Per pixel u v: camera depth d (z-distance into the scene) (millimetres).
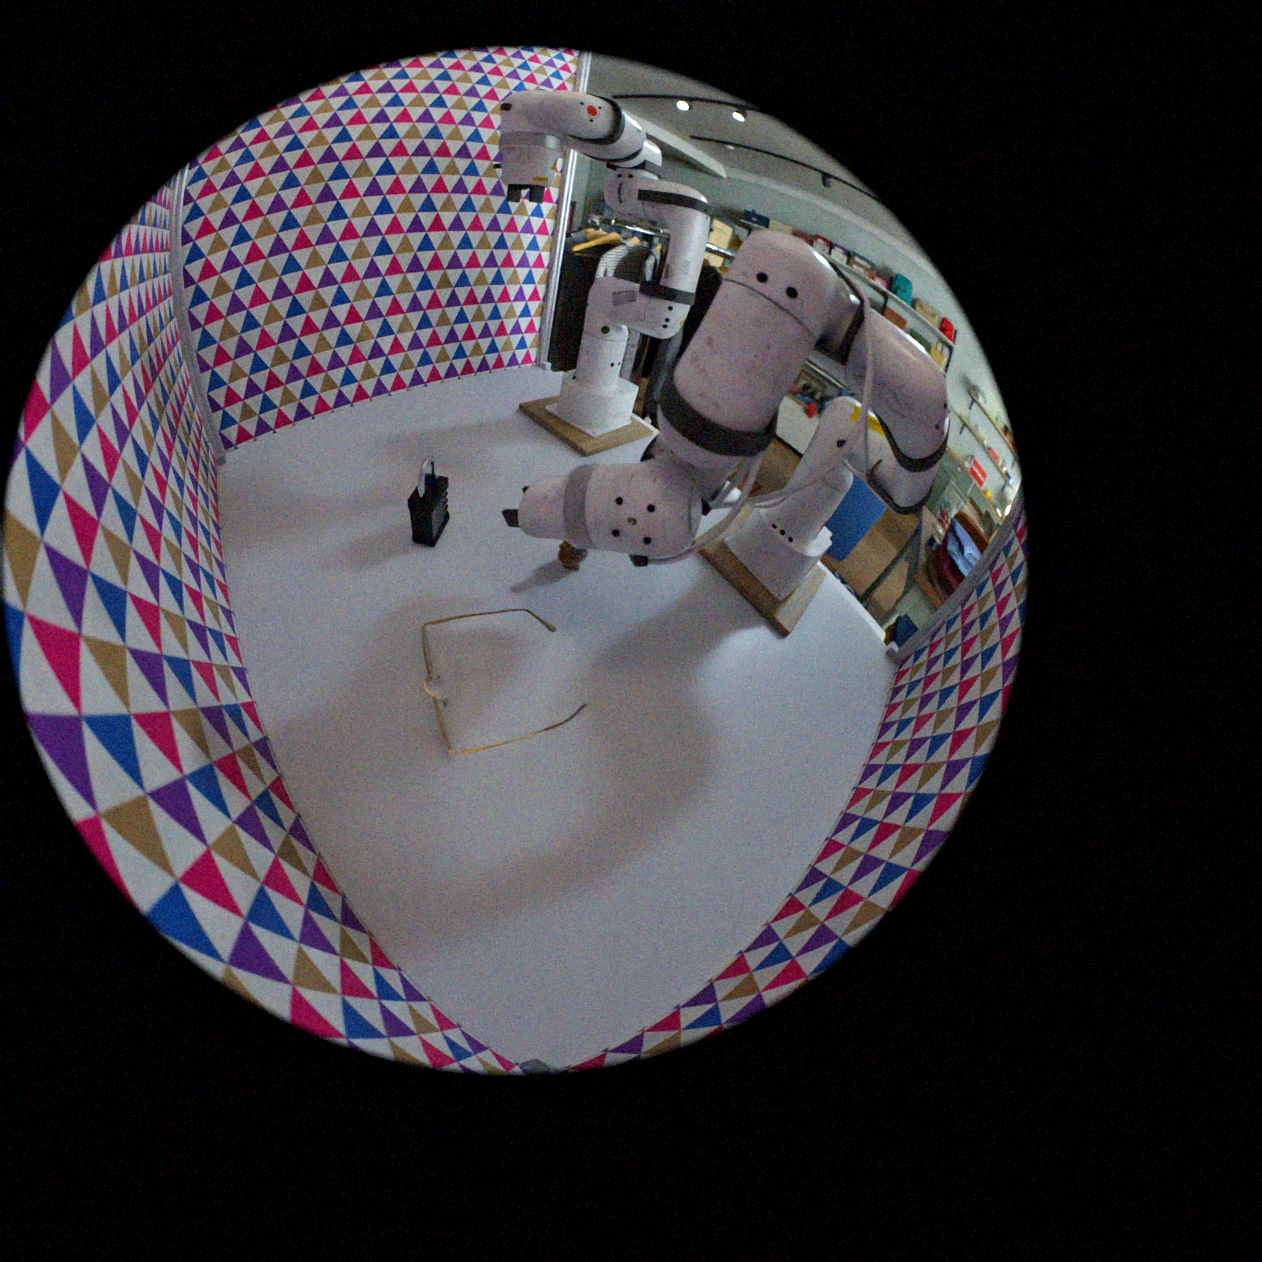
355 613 415
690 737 352
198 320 395
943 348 1455
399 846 265
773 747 342
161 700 148
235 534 470
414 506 443
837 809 278
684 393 228
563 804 305
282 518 498
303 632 390
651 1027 123
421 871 252
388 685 365
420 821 283
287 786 281
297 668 361
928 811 119
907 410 150
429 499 444
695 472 322
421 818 285
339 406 698
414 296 622
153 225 149
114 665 111
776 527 452
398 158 377
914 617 764
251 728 277
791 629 436
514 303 756
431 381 790
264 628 385
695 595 478
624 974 186
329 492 541
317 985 83
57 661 62
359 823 272
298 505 518
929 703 245
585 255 1218
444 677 378
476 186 494
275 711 326
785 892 222
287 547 465
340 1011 72
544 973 191
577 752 339
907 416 153
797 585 484
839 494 369
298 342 553
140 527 193
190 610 254
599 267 1127
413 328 673
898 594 1713
